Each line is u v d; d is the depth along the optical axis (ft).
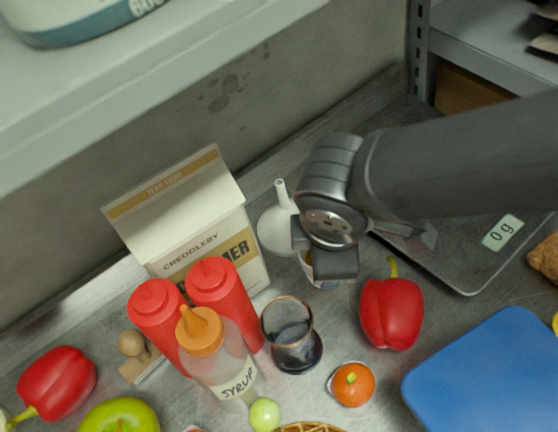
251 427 1.895
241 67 2.135
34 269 2.072
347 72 2.585
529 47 2.308
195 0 0.965
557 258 2.000
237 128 2.328
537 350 1.619
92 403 2.054
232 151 2.395
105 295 2.298
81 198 2.014
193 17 0.854
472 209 1.062
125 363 2.073
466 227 2.187
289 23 0.981
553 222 2.214
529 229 2.131
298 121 2.568
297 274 2.265
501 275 2.102
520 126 0.879
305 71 2.390
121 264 2.247
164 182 1.671
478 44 2.379
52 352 1.988
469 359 1.636
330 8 2.257
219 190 1.756
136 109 0.879
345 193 1.273
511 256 2.070
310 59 2.364
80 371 1.956
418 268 2.185
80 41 0.926
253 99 2.285
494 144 0.914
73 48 0.931
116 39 0.926
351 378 1.802
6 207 1.833
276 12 0.946
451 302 2.066
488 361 1.623
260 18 0.931
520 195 0.939
